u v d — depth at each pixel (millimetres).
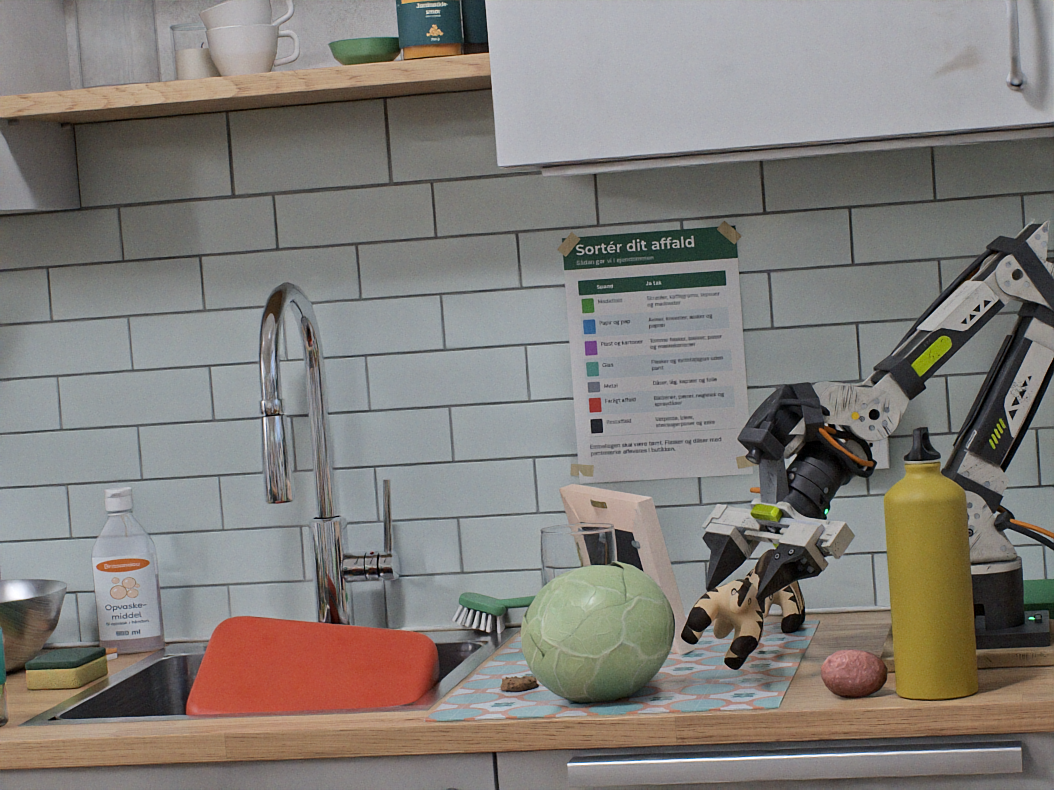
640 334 3131
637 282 3127
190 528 3258
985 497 2732
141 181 3233
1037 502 3061
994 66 2695
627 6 2761
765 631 3001
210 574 3258
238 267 3219
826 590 3116
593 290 3137
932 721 2507
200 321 3234
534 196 3143
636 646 2596
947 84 2706
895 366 2709
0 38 3033
